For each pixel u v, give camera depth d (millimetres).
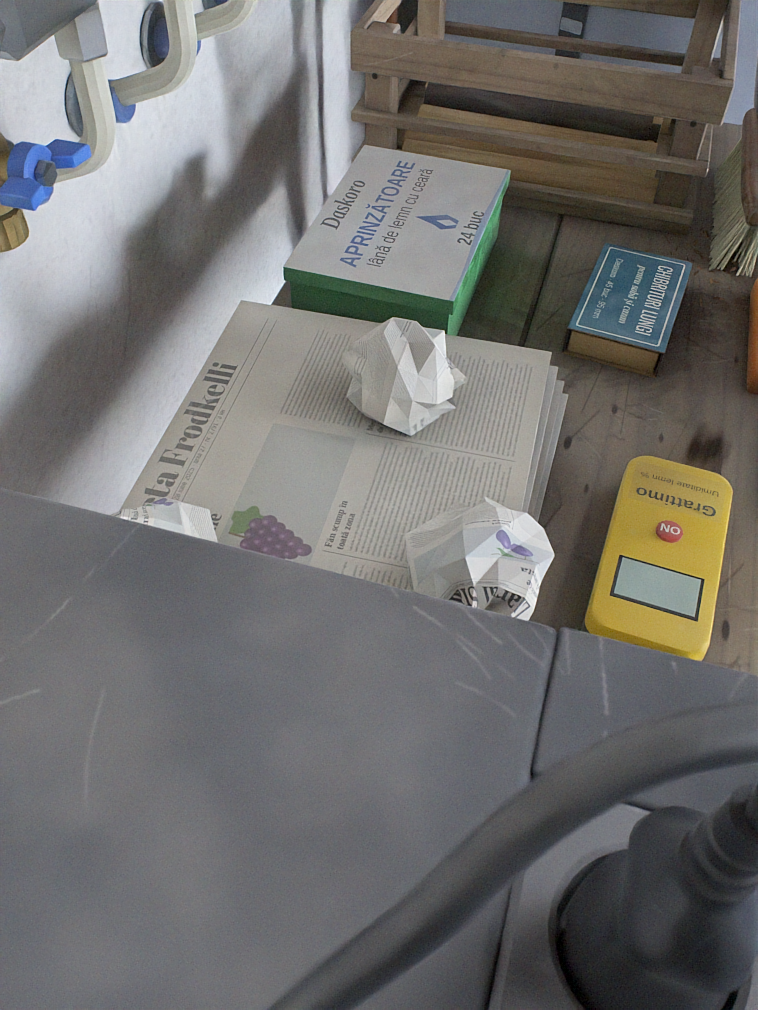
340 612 243
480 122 766
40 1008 180
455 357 553
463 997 183
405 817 207
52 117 532
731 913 152
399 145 778
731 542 507
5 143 366
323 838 203
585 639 239
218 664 232
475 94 773
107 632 238
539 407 525
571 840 204
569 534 509
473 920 192
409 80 838
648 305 614
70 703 224
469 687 229
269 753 216
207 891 195
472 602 388
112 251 632
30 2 355
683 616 439
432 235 605
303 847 202
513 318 637
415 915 109
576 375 598
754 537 510
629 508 485
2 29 345
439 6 795
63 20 377
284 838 203
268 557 256
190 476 484
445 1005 182
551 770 105
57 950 187
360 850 202
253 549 452
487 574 388
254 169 843
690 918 153
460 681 230
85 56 414
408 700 227
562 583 486
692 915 153
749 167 668
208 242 782
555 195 714
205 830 204
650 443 558
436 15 801
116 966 185
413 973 185
